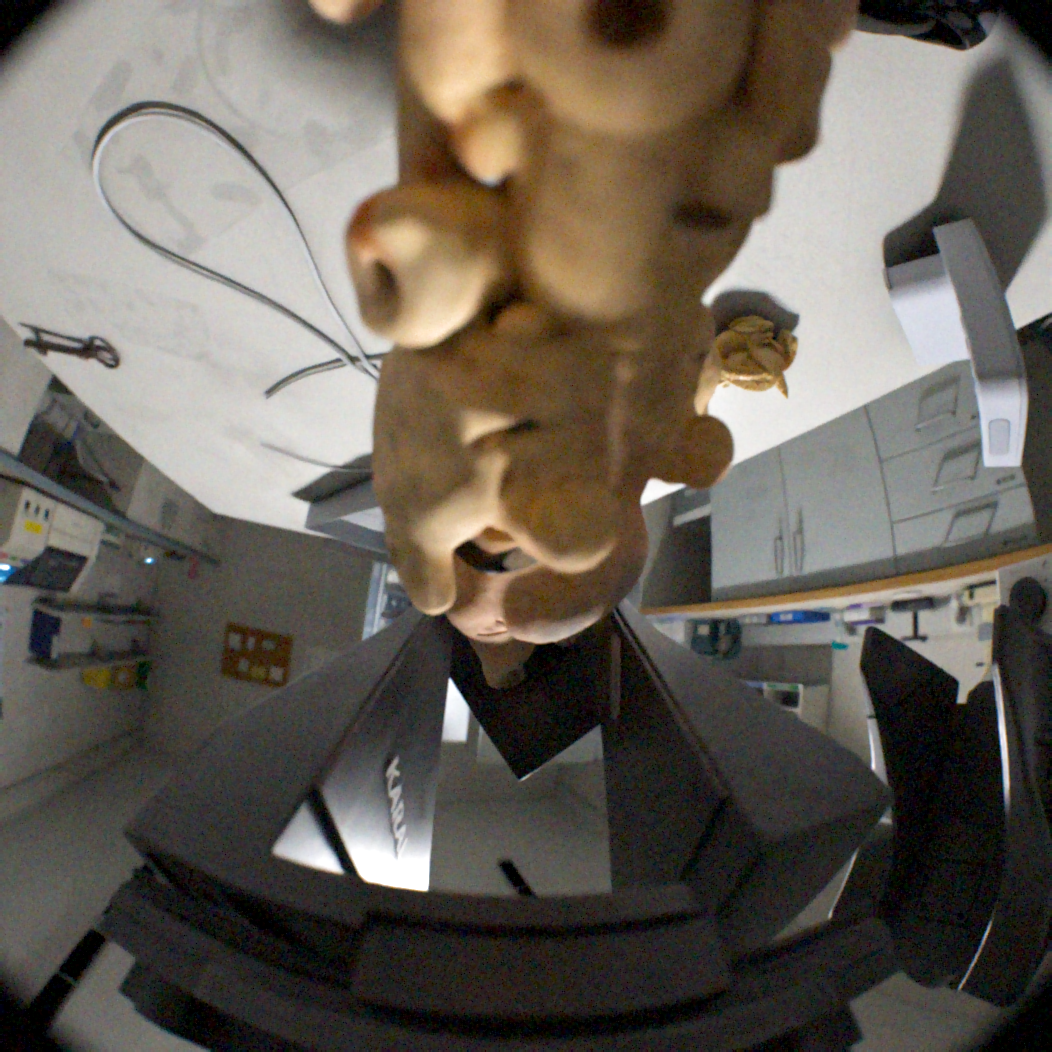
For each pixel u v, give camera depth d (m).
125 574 2.025
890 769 0.067
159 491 1.687
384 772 0.051
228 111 0.065
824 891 0.953
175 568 2.599
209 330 0.186
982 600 0.624
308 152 0.092
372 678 0.055
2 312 0.102
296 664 2.854
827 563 1.063
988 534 0.559
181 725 2.303
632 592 3.680
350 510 0.428
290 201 0.113
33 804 0.686
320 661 2.936
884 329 0.132
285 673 2.791
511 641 0.095
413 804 0.062
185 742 2.276
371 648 0.064
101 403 0.260
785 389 0.162
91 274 0.115
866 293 0.118
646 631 0.072
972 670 0.787
